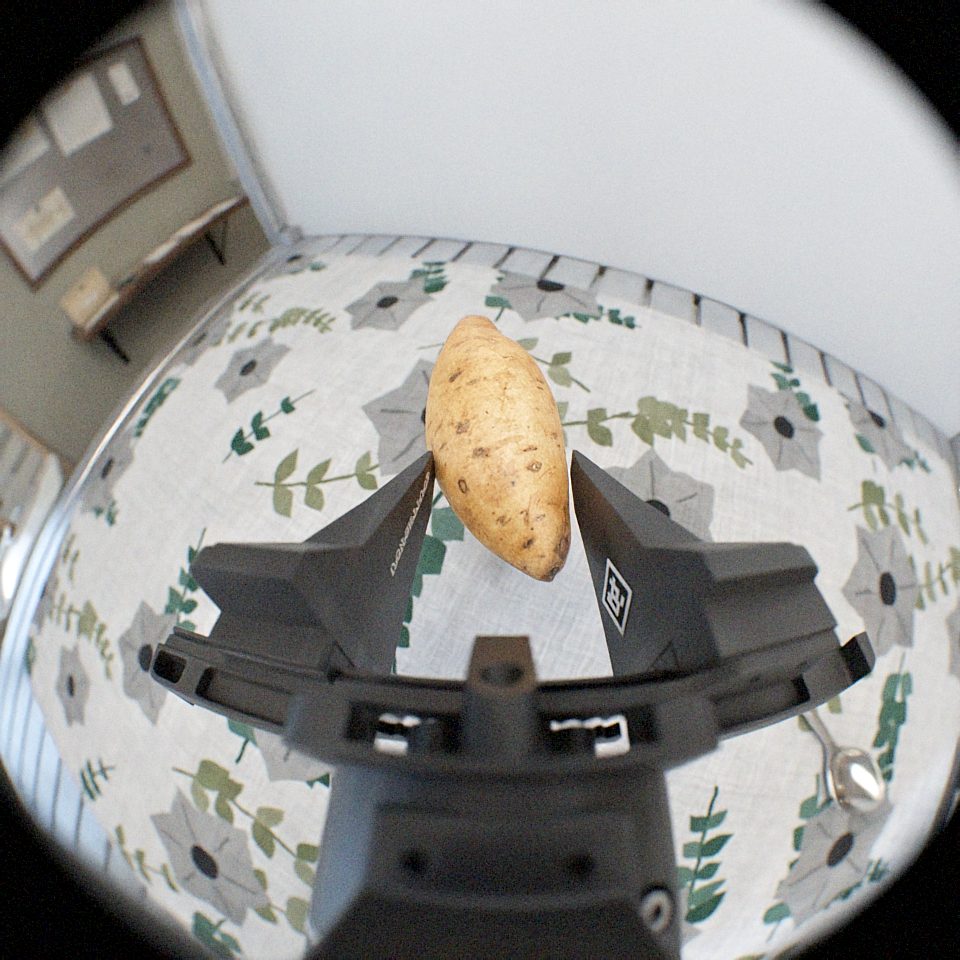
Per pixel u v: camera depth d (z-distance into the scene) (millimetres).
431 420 130
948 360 152
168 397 309
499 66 185
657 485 214
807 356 265
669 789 127
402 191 349
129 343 955
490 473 111
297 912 89
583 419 242
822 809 91
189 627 187
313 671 56
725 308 301
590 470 107
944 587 132
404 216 384
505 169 286
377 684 60
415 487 105
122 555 217
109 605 194
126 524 233
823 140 114
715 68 117
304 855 115
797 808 98
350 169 336
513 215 333
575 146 237
